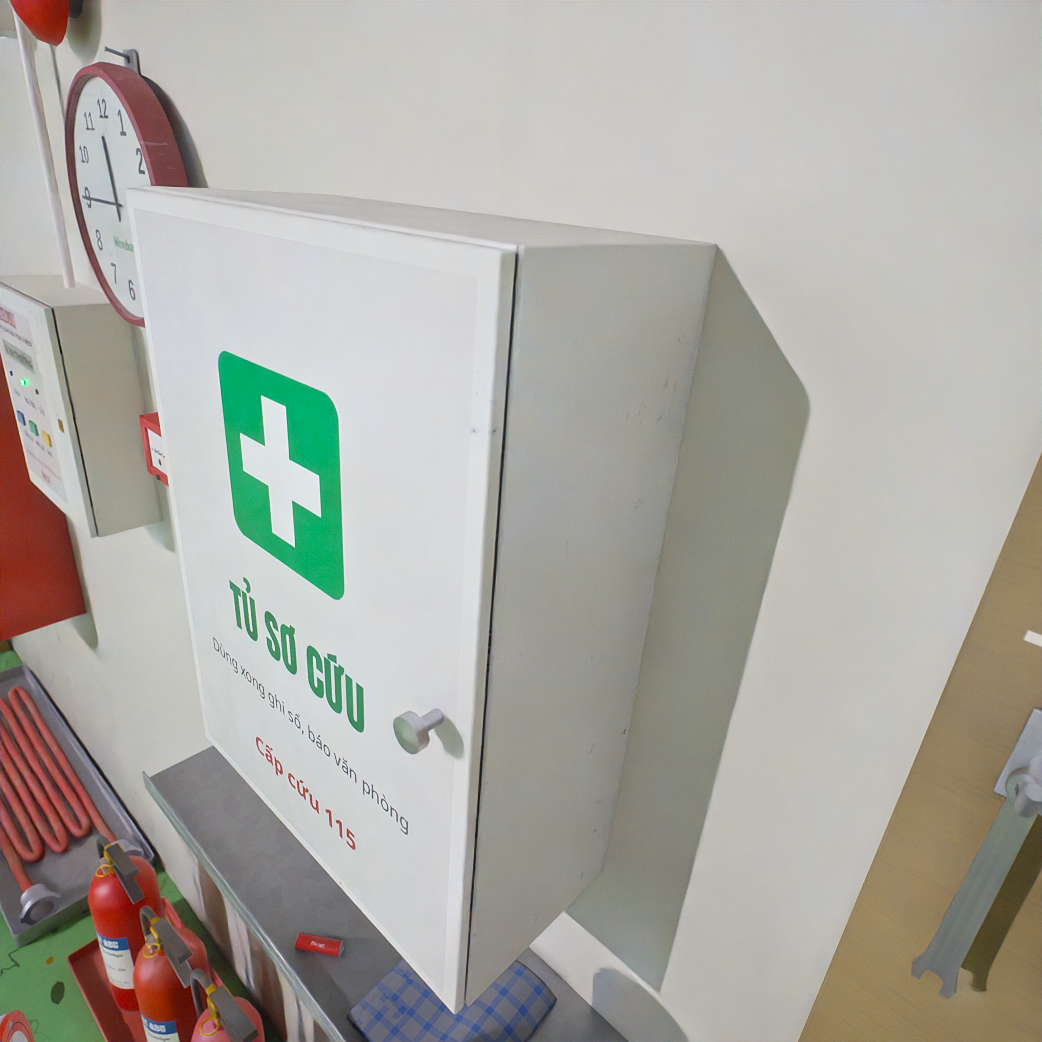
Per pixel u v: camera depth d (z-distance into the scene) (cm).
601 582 46.0
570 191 48.1
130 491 114.7
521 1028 68.7
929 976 43.4
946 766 39.3
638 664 54.9
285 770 62.8
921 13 32.7
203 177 80.8
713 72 39.7
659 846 59.3
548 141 48.2
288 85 65.8
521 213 51.4
